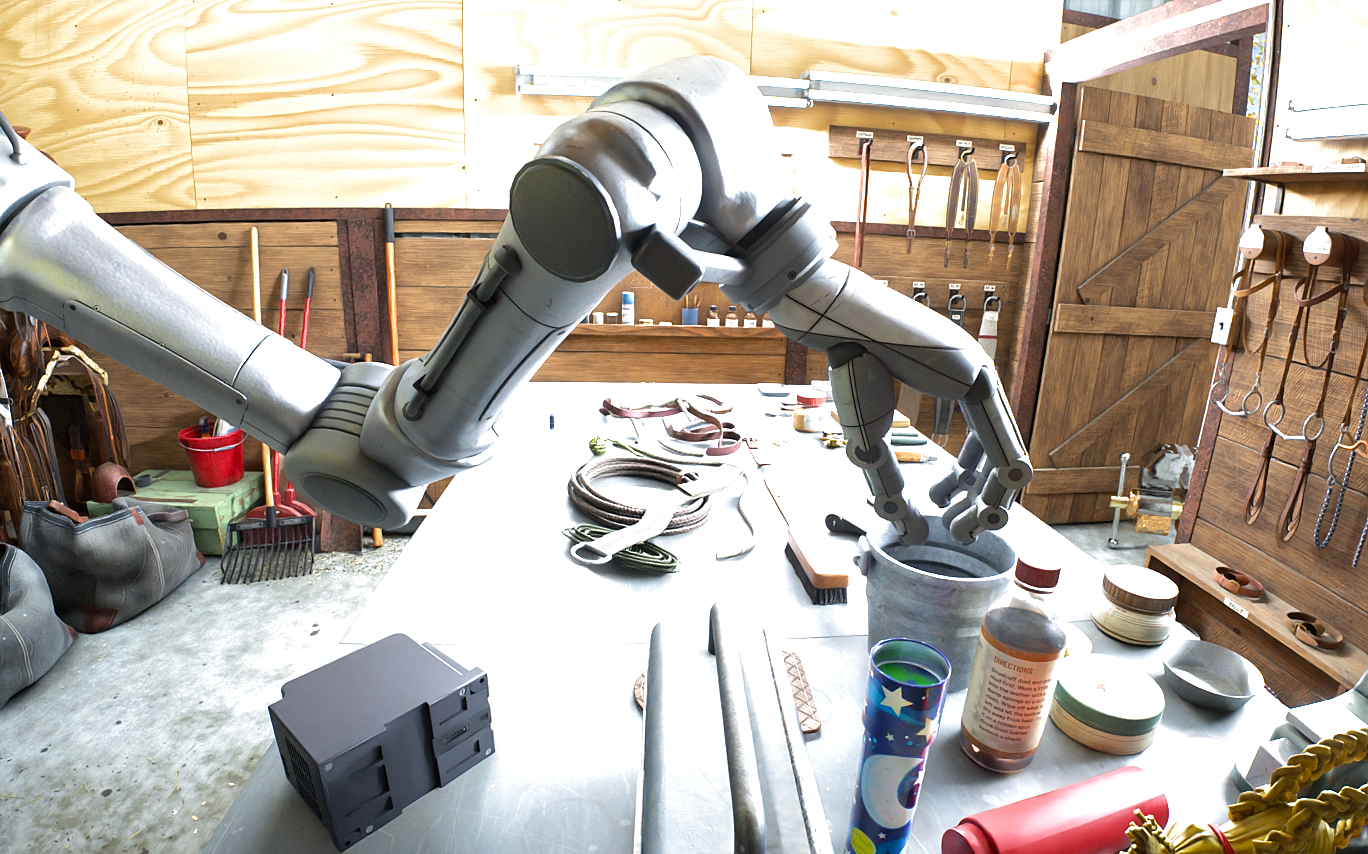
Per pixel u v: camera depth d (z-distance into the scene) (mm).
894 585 618
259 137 2592
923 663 425
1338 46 1431
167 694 1810
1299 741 445
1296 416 1653
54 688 1747
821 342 312
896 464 337
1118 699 555
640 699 607
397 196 2719
